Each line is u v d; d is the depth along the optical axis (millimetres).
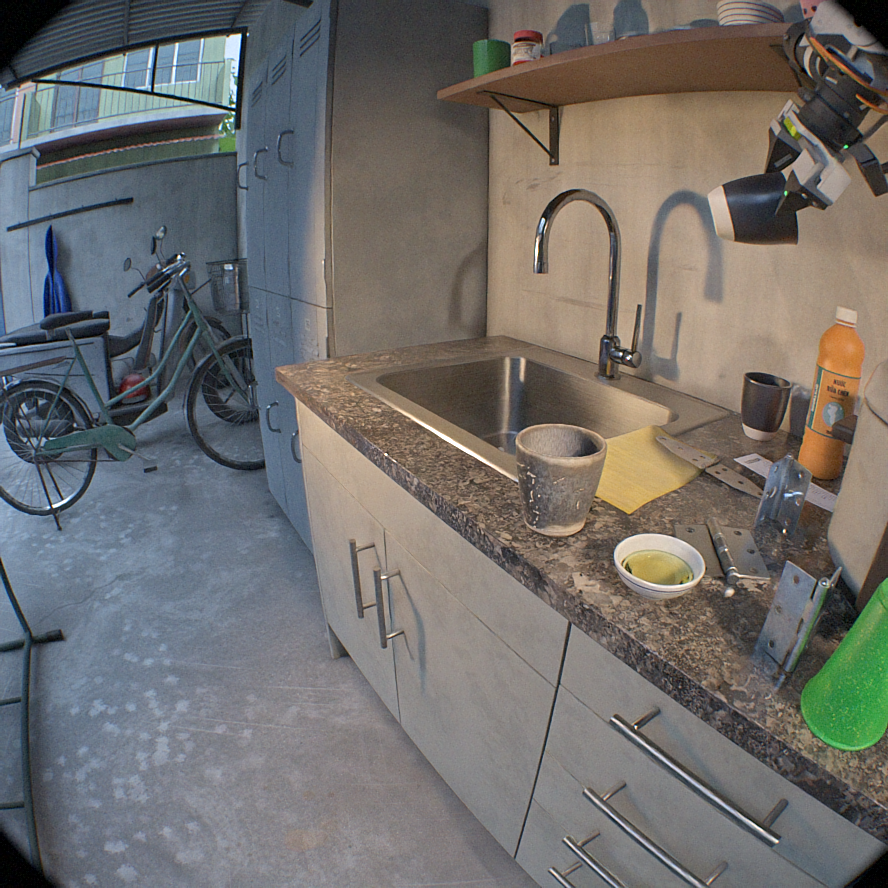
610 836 498
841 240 606
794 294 711
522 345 1283
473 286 1382
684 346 936
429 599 769
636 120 864
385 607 941
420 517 733
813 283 674
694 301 891
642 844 387
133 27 2422
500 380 1181
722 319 849
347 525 1017
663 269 931
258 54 2935
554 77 787
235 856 811
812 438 611
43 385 1824
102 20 2081
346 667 1413
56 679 1174
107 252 3436
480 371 1147
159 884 685
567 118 1008
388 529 842
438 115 1145
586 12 843
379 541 888
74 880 601
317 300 1232
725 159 738
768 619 342
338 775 1067
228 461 2484
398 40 1005
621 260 1012
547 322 1245
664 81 707
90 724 1059
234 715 1204
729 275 811
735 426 797
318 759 1106
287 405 1652
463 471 641
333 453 995
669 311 946
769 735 270
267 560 1881
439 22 1031
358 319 1241
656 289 958
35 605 1460
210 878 740
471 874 829
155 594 1636
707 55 534
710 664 339
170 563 1815
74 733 1012
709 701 315
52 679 1168
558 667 532
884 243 540
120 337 3332
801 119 348
